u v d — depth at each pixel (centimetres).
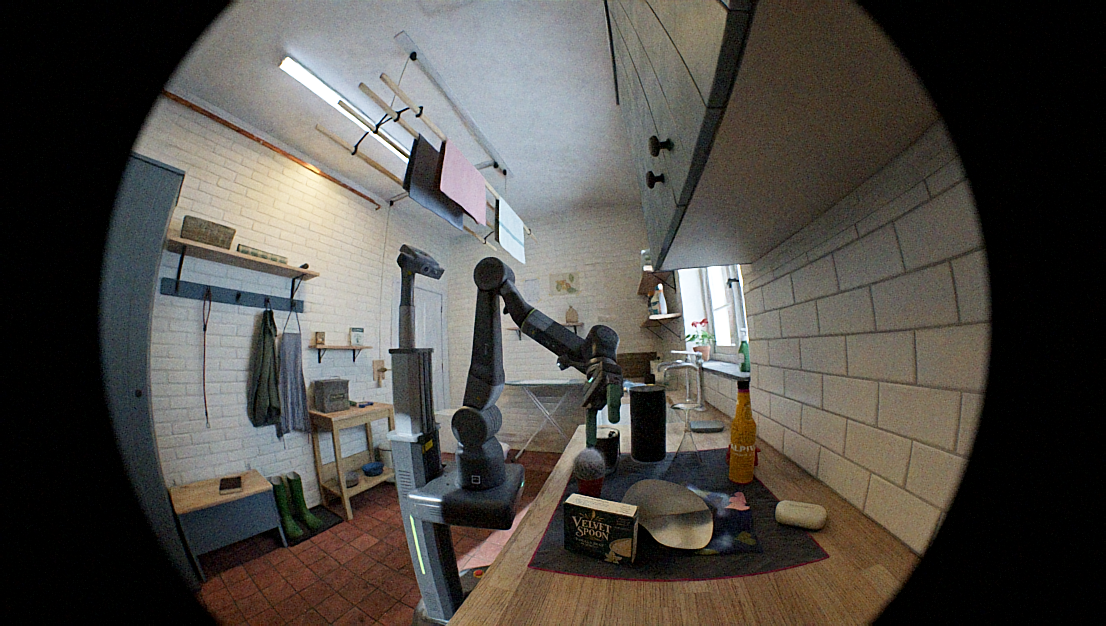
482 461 64.2
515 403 304.9
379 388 227.5
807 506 25.9
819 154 20.2
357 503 158.4
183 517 42.3
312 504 138.6
